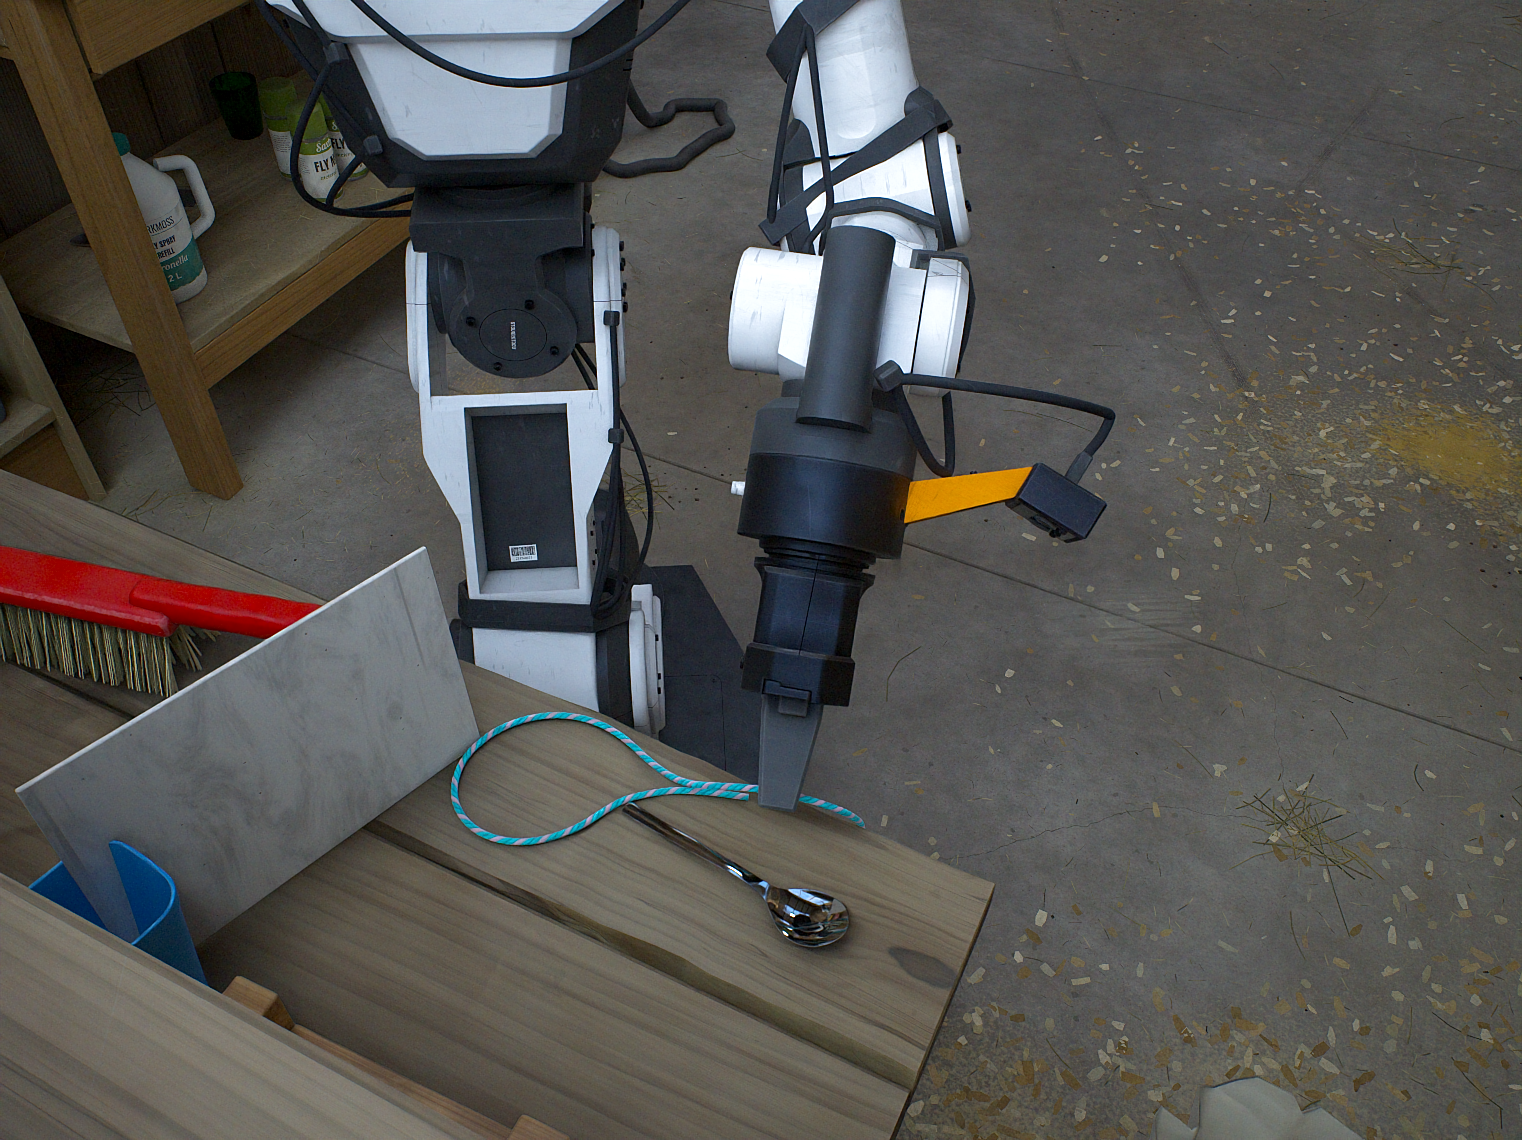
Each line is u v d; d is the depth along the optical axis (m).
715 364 2.437
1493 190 2.951
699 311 2.561
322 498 2.156
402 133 0.867
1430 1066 1.493
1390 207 2.889
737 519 2.134
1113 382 2.414
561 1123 0.589
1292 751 1.811
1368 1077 1.481
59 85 1.634
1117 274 2.678
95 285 2.081
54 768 0.542
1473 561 2.087
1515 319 2.581
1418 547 2.109
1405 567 2.075
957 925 0.663
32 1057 0.244
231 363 2.064
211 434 2.062
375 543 2.082
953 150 0.856
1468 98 3.285
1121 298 2.615
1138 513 2.158
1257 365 2.459
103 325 2.003
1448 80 3.359
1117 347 2.494
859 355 0.609
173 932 0.561
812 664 0.614
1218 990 1.556
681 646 1.706
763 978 0.641
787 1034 0.622
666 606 1.757
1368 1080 1.479
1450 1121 1.448
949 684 1.889
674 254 2.709
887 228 0.793
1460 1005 1.546
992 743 1.814
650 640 1.131
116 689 0.765
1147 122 3.166
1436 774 1.787
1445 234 2.810
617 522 1.631
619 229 2.777
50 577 0.745
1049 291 2.629
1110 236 2.785
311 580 2.021
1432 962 1.586
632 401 2.353
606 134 0.916
